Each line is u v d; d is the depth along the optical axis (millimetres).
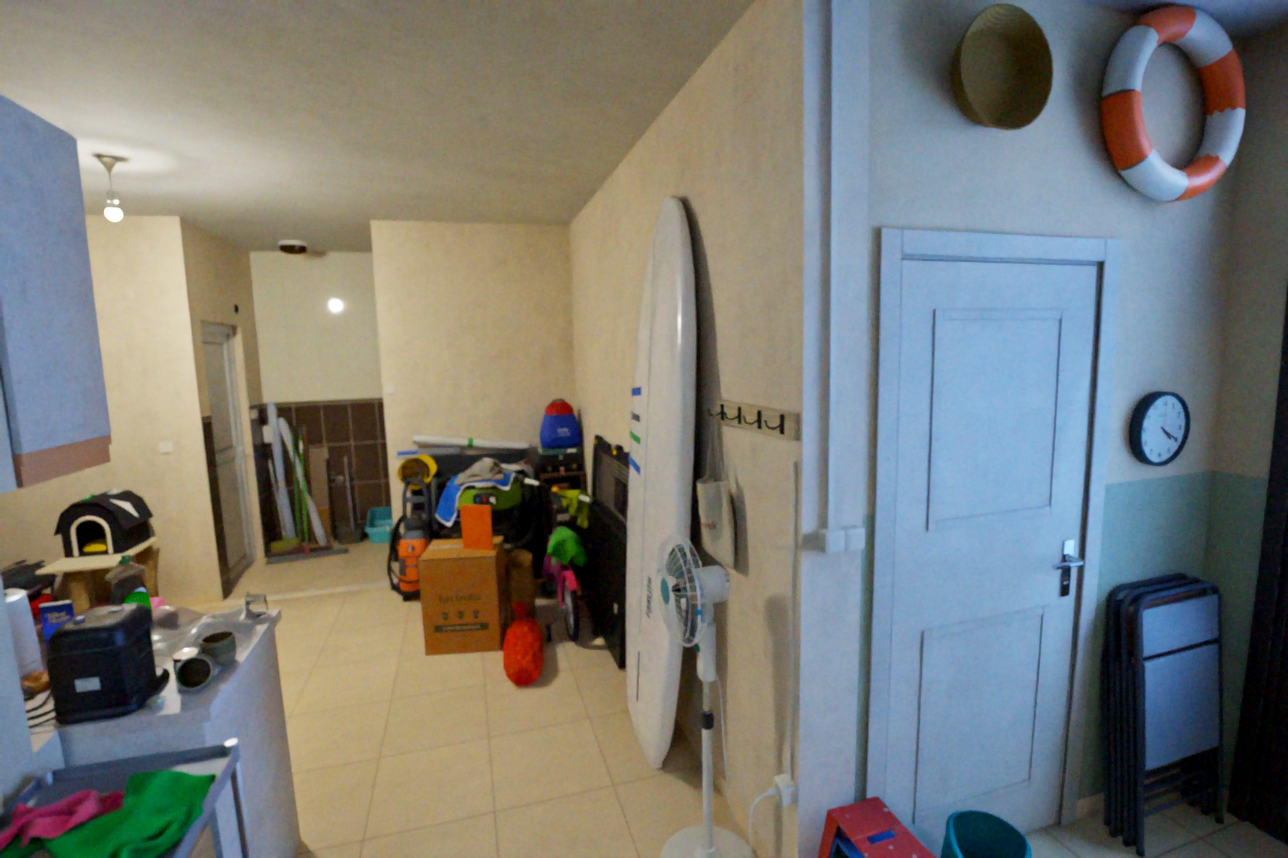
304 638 3779
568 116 2569
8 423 1309
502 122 2612
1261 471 2007
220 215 4047
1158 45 1854
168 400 4125
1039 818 2097
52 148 1466
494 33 1878
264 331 5495
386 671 3358
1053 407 1893
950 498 1814
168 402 4127
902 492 1761
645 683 2509
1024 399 1855
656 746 2422
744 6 1766
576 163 3213
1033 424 1877
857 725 1807
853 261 1625
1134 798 1985
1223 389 2101
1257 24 1867
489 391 4738
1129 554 2067
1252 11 1791
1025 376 1846
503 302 4692
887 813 1695
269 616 2020
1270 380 1968
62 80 2041
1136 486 2039
